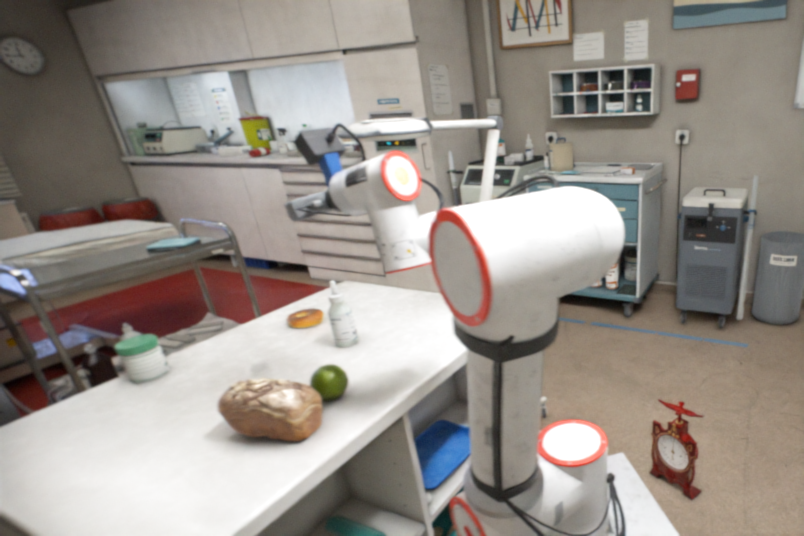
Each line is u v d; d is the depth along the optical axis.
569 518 0.787
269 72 4.295
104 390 1.071
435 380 1.084
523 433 0.597
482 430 0.592
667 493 1.801
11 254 2.592
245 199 4.206
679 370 2.596
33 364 2.263
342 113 4.146
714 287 2.927
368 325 1.331
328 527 1.130
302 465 0.818
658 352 2.786
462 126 1.533
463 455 1.385
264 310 3.631
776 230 3.136
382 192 0.776
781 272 2.894
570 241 0.489
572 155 3.176
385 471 1.147
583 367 2.668
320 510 1.174
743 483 1.831
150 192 4.739
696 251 2.886
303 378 1.083
